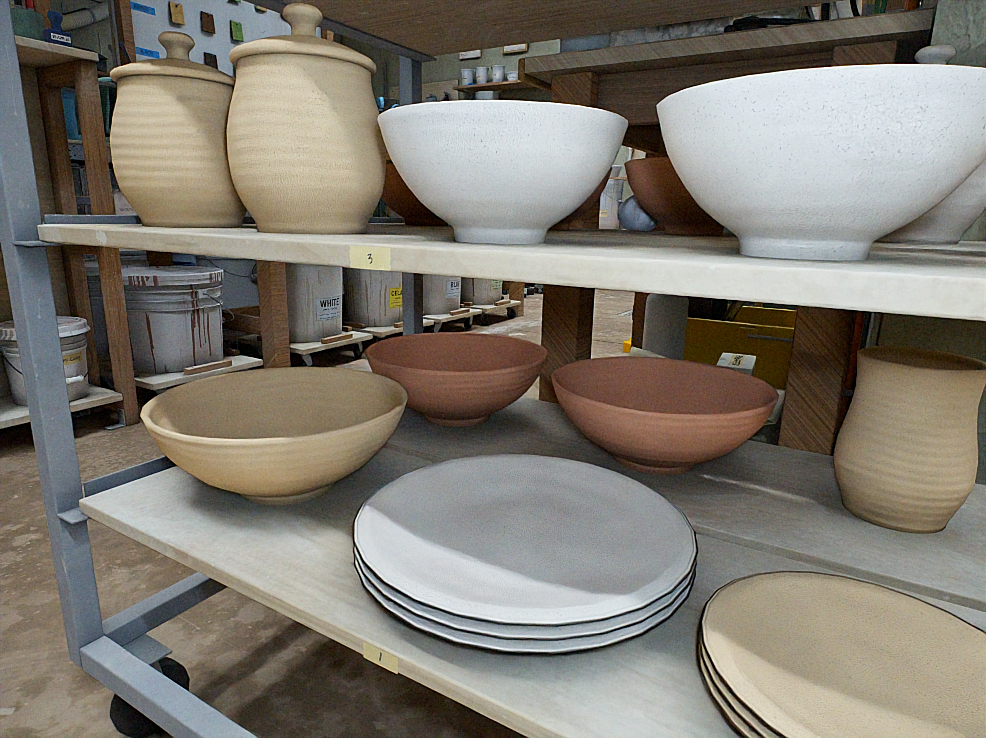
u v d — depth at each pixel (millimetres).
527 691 356
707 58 791
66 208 1579
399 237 414
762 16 901
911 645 361
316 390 702
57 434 567
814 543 526
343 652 807
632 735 327
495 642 360
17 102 506
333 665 784
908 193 244
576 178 335
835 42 708
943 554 513
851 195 244
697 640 402
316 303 2208
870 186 240
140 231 440
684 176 294
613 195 4700
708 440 583
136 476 636
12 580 946
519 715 341
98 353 1987
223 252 396
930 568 492
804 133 233
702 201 294
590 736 326
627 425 588
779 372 1393
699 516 569
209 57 2438
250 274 2398
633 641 400
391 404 642
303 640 828
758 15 903
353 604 431
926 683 335
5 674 757
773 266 232
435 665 375
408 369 711
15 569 975
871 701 322
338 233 446
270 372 694
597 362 778
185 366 1801
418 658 381
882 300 215
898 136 225
